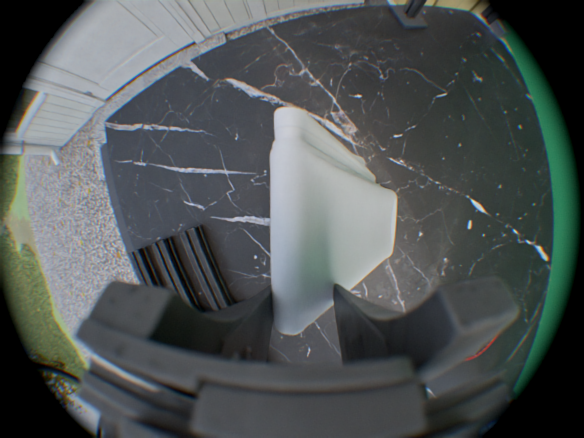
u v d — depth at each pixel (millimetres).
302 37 283
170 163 331
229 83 305
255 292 347
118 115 328
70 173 1299
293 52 289
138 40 783
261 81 300
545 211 266
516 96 242
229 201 330
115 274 1361
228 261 344
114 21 547
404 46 266
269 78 299
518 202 277
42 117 776
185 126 320
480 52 241
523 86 232
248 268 342
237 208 330
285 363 364
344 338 100
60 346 1772
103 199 1282
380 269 323
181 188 335
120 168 342
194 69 305
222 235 339
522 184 271
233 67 300
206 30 959
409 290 323
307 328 348
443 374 343
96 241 1343
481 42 235
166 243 326
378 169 304
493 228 292
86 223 1335
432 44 257
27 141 821
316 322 345
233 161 321
